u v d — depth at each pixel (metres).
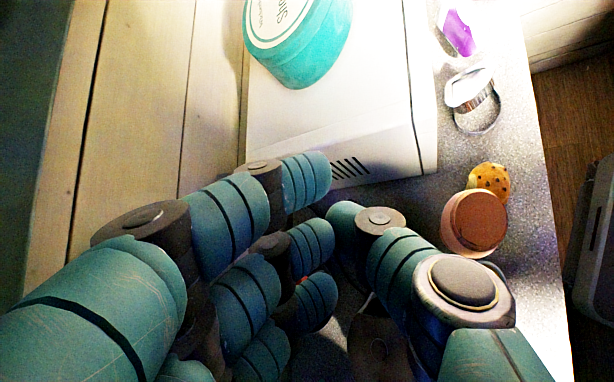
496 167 0.382
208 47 0.486
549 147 1.028
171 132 0.401
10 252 0.059
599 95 0.946
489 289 0.071
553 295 0.365
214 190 0.085
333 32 0.313
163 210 0.072
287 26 0.300
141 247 0.056
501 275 0.367
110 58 0.324
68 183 0.275
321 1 0.274
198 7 0.469
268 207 0.101
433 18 0.532
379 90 0.303
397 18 0.301
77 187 0.284
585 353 0.879
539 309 0.373
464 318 0.067
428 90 0.270
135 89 0.352
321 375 0.579
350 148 0.353
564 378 0.344
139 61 0.360
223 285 0.099
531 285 0.383
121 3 0.340
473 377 0.054
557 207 0.988
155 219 0.066
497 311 0.067
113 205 0.316
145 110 0.364
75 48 0.288
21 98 0.062
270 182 0.103
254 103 0.444
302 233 0.133
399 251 0.102
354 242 0.132
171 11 0.414
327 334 0.584
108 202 0.311
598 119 0.940
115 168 0.322
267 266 0.111
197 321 0.082
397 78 0.292
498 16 0.458
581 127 0.970
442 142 0.491
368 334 0.317
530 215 0.395
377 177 0.505
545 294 0.371
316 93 0.362
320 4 0.275
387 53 0.303
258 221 0.095
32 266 0.241
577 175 0.961
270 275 0.110
